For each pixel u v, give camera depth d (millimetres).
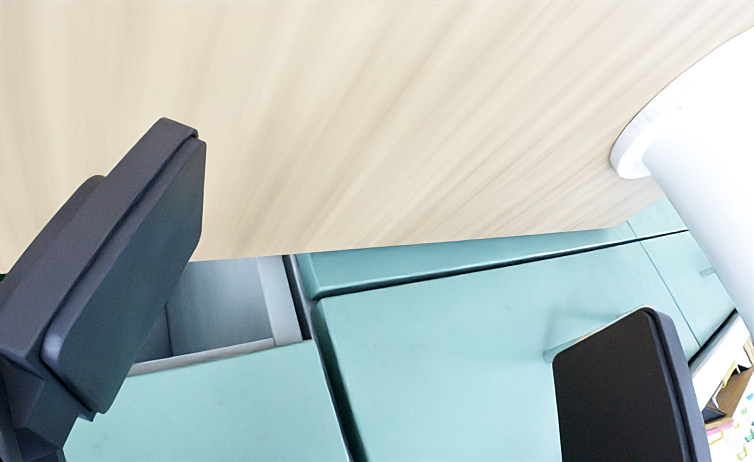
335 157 131
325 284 212
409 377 208
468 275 275
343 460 168
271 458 154
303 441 164
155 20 70
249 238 160
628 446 67
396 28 93
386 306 225
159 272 60
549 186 230
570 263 354
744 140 152
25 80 69
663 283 444
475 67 115
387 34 94
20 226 103
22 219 101
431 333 231
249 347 193
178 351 528
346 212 169
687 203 185
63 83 73
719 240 171
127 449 130
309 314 219
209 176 117
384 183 158
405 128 130
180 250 68
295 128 112
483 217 237
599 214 340
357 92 108
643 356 72
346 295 215
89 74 74
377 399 192
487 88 126
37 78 70
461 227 240
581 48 123
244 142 110
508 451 213
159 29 72
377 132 127
